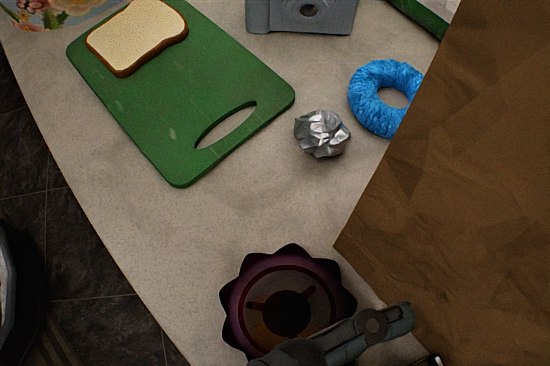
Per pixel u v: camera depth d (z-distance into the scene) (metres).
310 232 0.409
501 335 0.238
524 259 0.179
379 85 0.458
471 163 0.169
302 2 0.433
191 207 0.415
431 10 0.464
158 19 0.478
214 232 0.406
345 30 0.489
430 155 0.189
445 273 0.260
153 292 0.383
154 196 0.418
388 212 0.263
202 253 0.398
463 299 0.259
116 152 0.435
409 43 0.503
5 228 1.109
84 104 0.457
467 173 0.176
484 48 0.122
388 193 0.248
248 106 0.458
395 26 0.513
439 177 0.196
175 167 0.419
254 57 0.472
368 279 0.383
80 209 1.359
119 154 0.434
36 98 0.461
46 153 1.435
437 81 0.151
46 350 1.169
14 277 1.010
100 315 1.231
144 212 0.411
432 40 0.508
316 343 0.193
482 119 0.147
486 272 0.218
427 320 0.332
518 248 0.179
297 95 0.466
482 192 0.176
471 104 0.145
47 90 0.466
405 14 0.516
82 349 1.185
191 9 0.502
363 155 0.441
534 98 0.120
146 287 0.384
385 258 0.321
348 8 0.452
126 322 1.228
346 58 0.488
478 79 0.134
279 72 0.477
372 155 0.441
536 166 0.140
